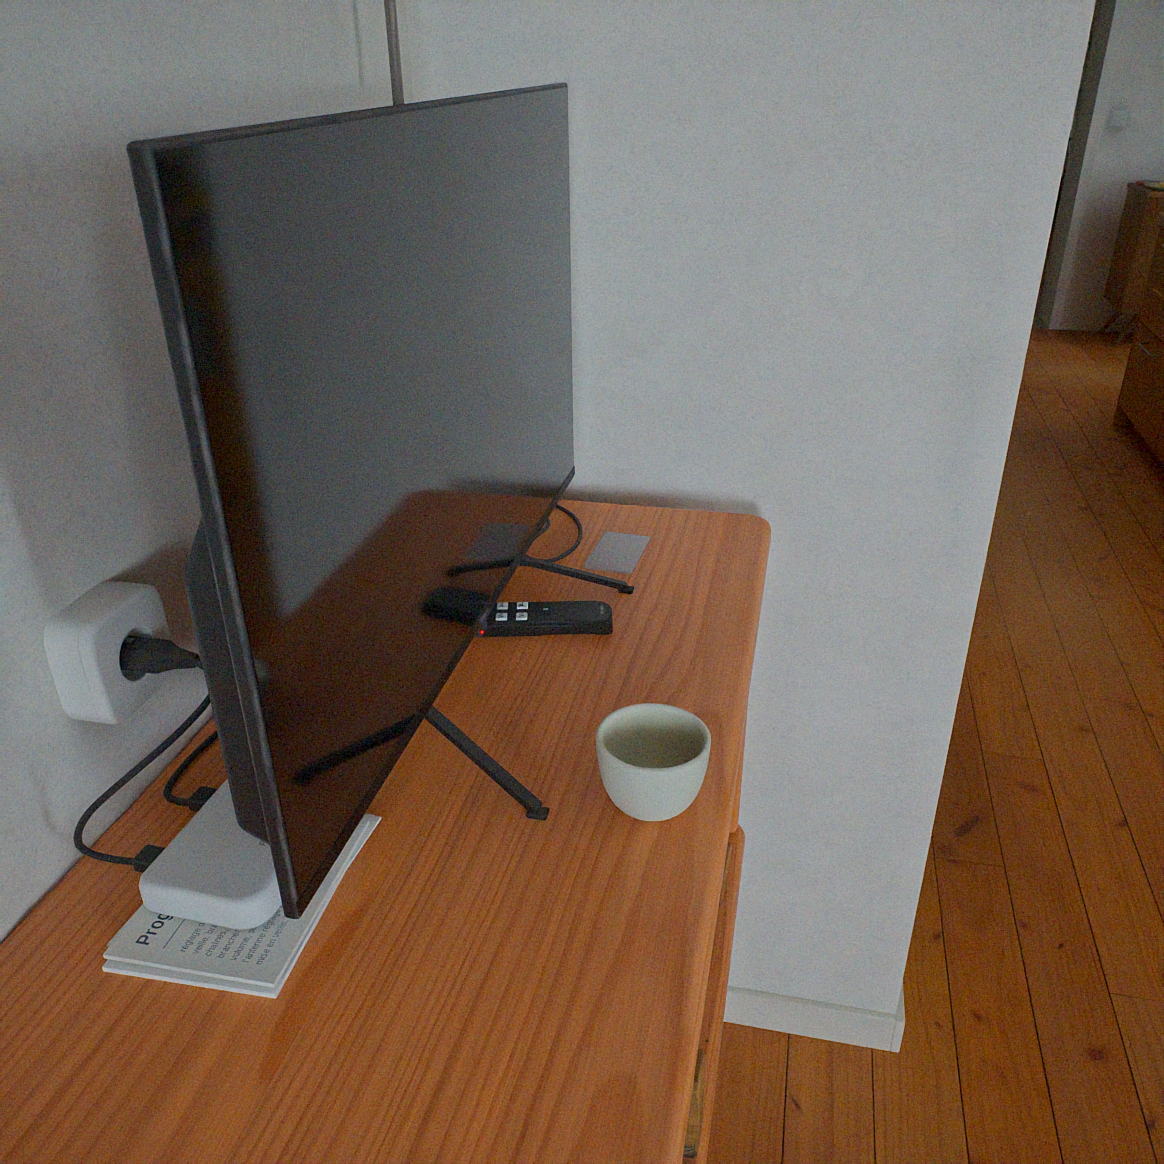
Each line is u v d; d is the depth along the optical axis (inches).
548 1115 21.74
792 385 49.35
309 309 21.57
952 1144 62.31
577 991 24.59
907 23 41.43
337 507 23.79
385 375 25.76
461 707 35.27
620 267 48.58
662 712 30.73
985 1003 71.41
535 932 26.25
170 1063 22.99
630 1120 21.62
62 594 27.47
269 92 35.14
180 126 30.53
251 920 25.62
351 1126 21.58
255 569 20.41
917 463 49.75
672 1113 21.80
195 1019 24.02
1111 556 132.94
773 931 66.17
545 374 41.33
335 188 22.20
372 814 30.39
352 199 23.04
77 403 27.34
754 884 64.67
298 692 22.74
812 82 43.17
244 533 19.87
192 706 34.09
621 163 46.39
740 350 49.13
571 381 45.96
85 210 26.95
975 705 103.50
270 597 21.11
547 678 36.82
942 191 43.99
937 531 51.13
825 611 54.60
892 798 59.24
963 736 98.91
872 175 44.31
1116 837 86.10
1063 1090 65.42
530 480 40.60
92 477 28.20
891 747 57.64
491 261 33.18
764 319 48.19
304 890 24.03
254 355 19.62
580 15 43.97
